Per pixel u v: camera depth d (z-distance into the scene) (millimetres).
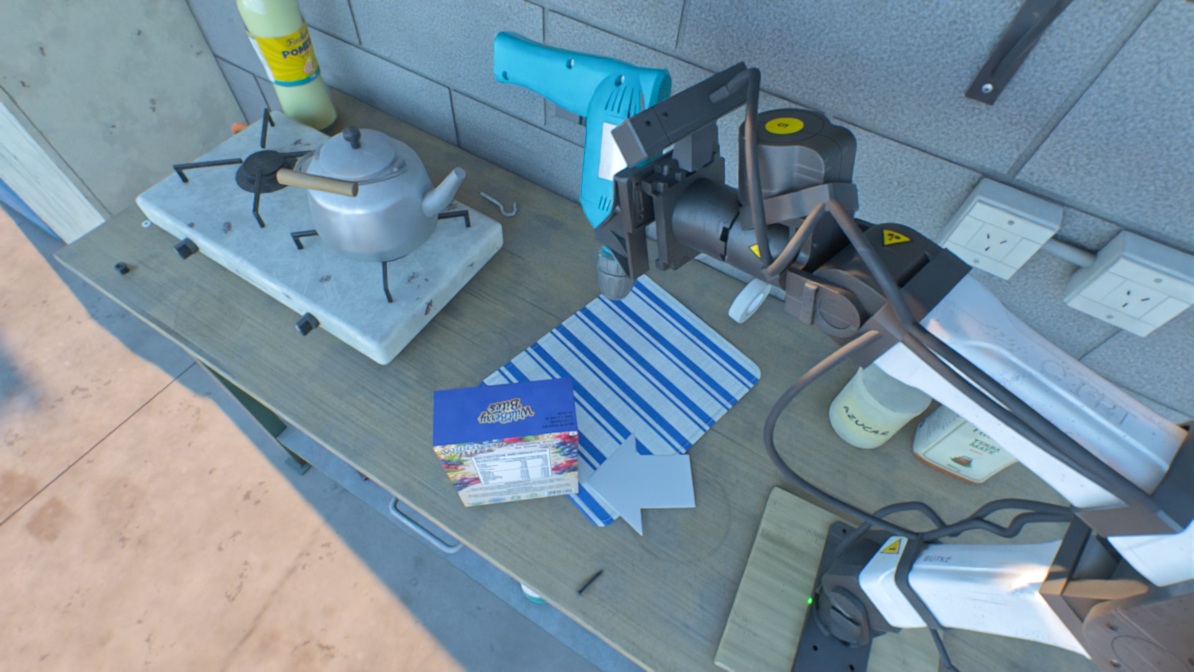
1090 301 630
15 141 1246
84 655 1360
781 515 728
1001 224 624
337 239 771
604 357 857
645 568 697
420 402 805
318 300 808
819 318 388
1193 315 632
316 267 840
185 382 1767
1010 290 722
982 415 350
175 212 886
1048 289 696
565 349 861
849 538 590
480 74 948
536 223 1008
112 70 1203
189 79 1341
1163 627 307
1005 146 613
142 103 1280
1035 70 554
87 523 1524
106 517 1535
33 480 1579
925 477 781
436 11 904
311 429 774
